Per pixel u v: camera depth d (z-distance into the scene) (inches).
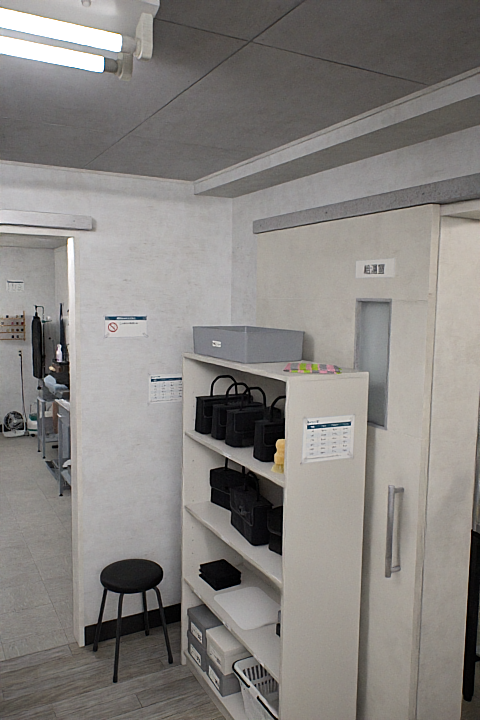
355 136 77.91
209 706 104.28
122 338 119.35
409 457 81.15
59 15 46.02
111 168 111.13
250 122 80.55
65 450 237.46
